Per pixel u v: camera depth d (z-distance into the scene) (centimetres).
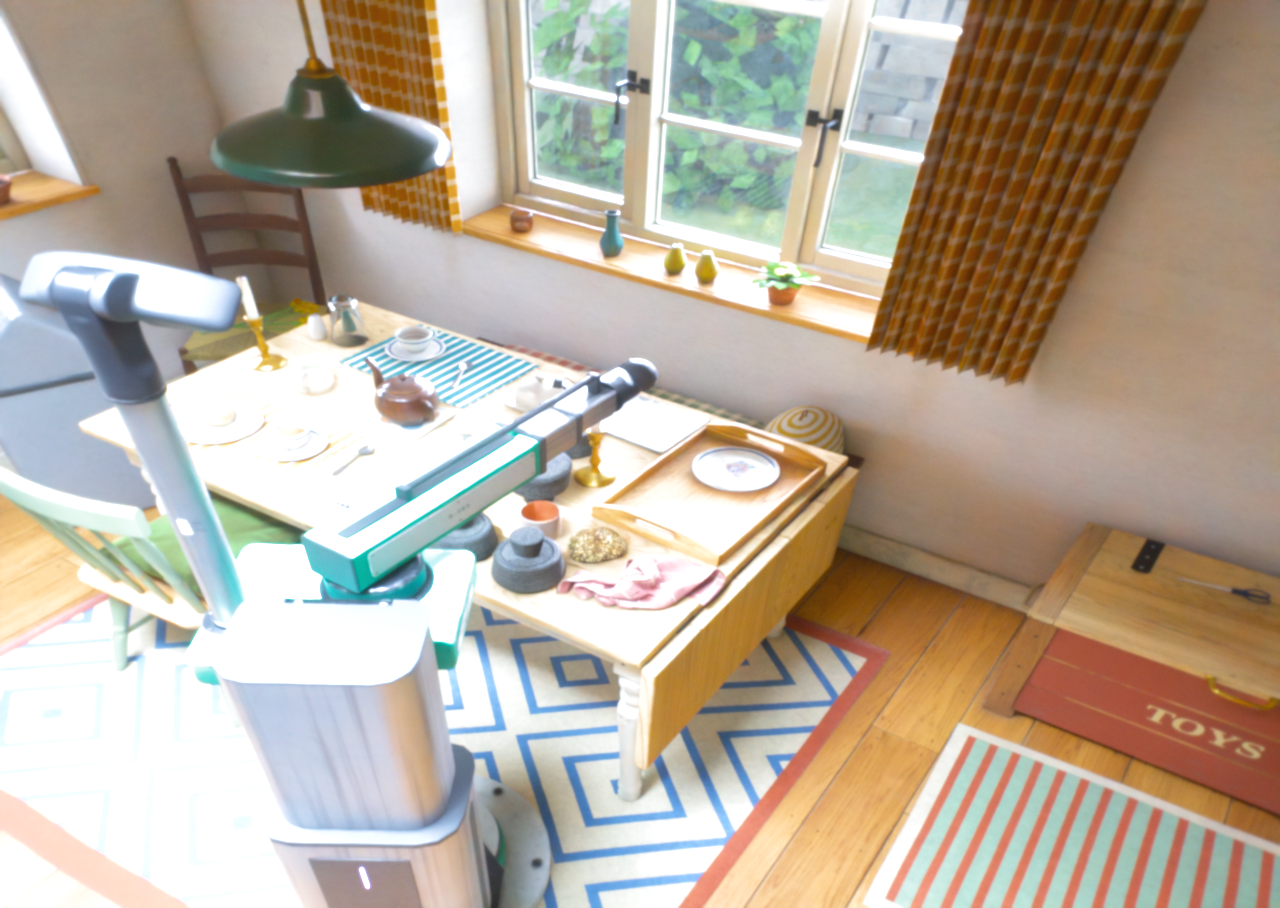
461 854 166.7
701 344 293.4
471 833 171.3
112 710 261.3
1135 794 248.9
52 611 289.1
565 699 266.1
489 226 309.3
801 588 251.7
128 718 259.3
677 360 302.3
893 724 263.3
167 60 313.9
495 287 321.6
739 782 247.3
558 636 206.4
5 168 312.2
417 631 134.7
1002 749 257.7
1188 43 190.7
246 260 342.4
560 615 195.1
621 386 184.4
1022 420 256.9
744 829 237.4
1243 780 239.8
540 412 170.2
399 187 296.9
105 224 321.3
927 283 233.9
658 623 194.0
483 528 205.0
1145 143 203.4
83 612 288.3
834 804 243.9
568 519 218.5
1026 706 259.5
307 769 144.2
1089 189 204.3
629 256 295.4
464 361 270.2
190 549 136.5
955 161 214.3
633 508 220.9
